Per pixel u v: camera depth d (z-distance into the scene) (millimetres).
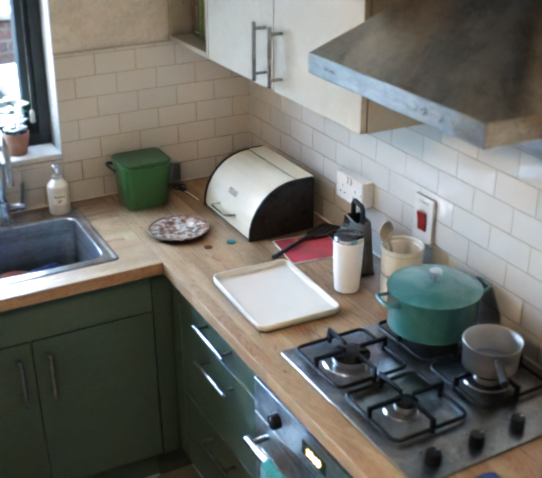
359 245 2449
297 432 2052
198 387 2756
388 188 2608
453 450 1861
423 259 2522
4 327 2548
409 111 1646
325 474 1962
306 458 2037
